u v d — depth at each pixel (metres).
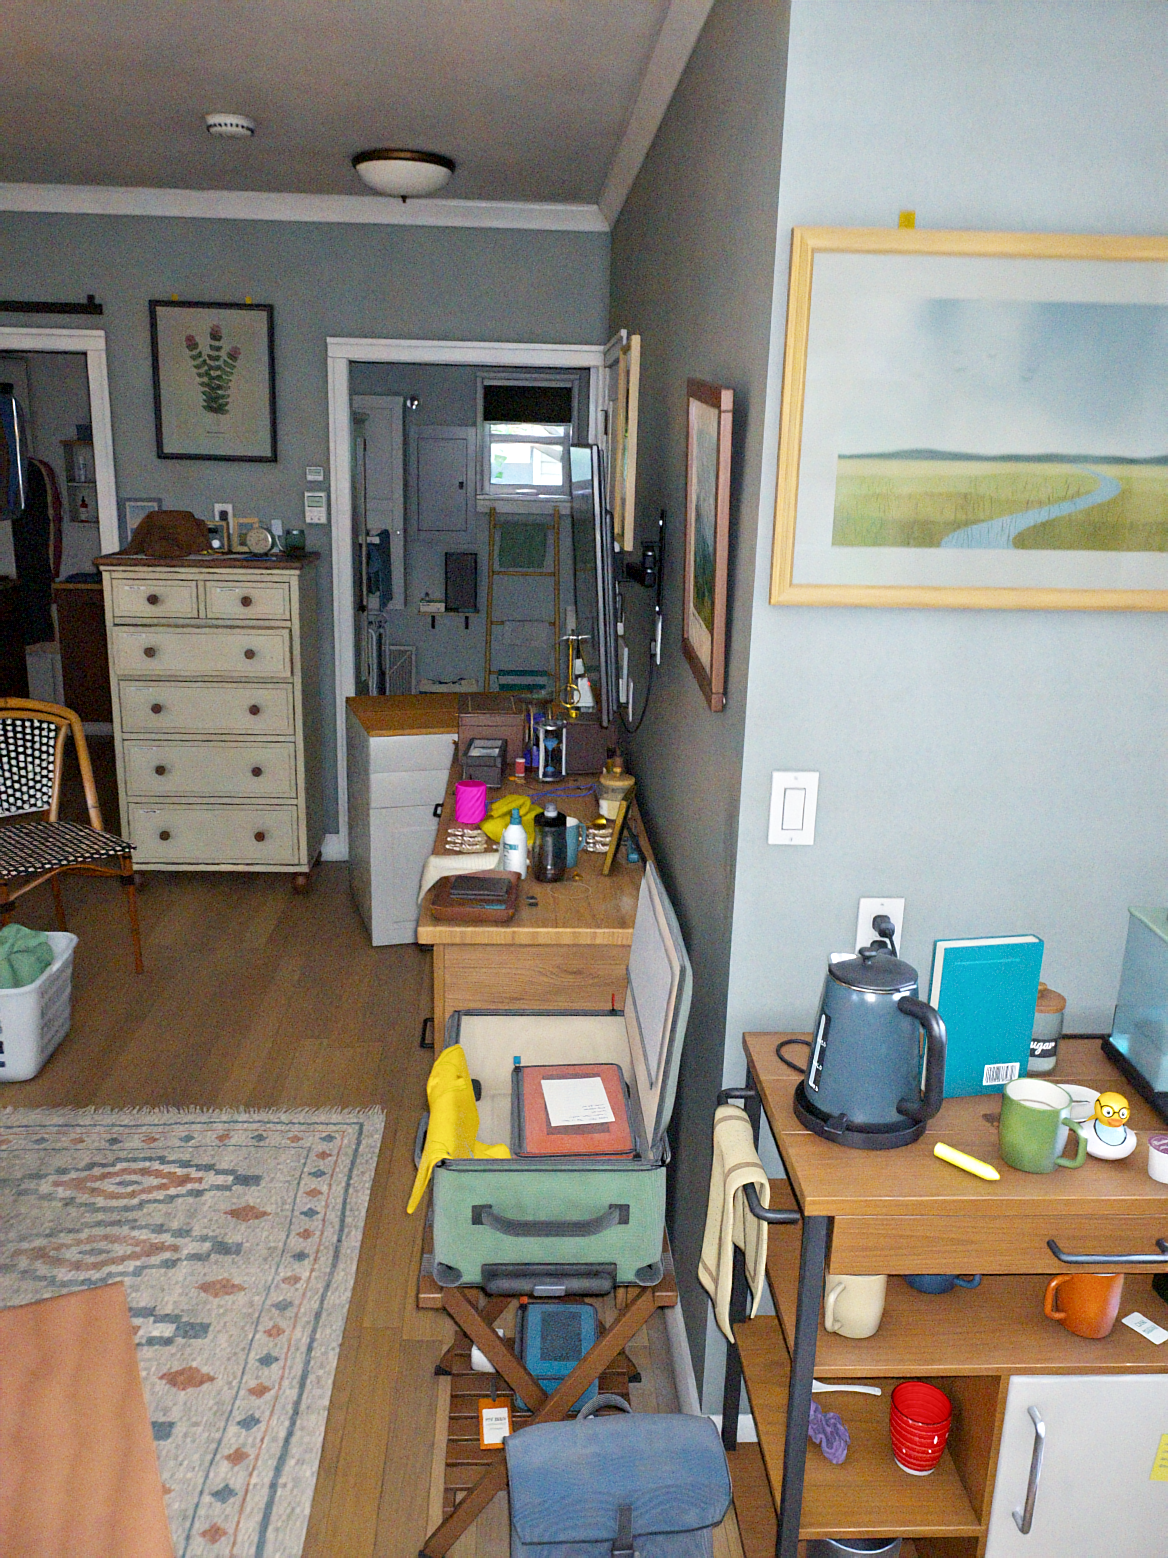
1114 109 1.649
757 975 1.959
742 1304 2.056
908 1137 1.644
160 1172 3.035
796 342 1.686
